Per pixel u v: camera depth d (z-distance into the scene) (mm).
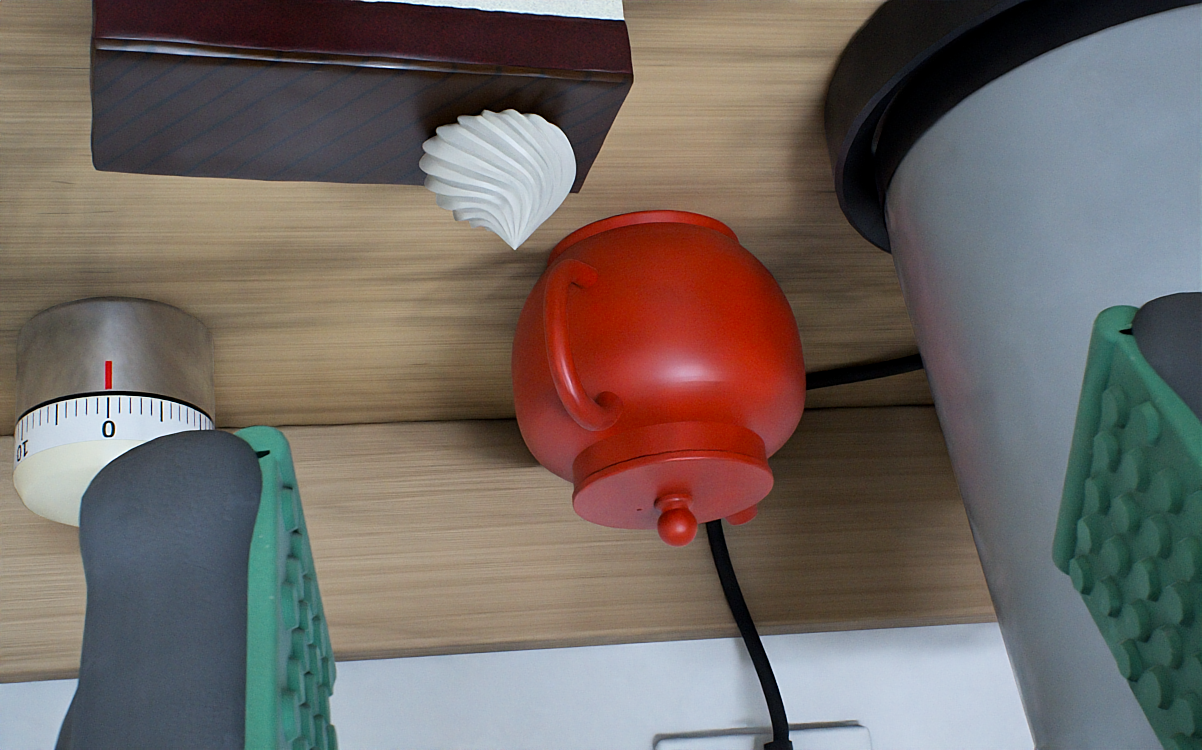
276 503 110
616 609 667
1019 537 429
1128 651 125
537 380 532
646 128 505
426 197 527
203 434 114
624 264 529
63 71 449
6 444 651
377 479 671
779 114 506
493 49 400
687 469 523
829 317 639
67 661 623
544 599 663
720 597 676
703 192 543
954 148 447
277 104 399
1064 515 132
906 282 478
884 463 712
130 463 113
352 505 665
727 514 566
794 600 681
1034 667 428
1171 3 419
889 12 457
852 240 584
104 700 99
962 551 703
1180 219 406
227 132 407
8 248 529
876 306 635
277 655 101
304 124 408
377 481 670
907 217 469
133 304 562
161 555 106
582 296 528
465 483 677
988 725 694
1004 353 431
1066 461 414
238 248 544
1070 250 418
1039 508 421
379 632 647
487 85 401
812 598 683
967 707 695
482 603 658
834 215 567
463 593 659
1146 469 118
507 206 408
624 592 670
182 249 540
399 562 659
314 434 674
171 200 513
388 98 402
